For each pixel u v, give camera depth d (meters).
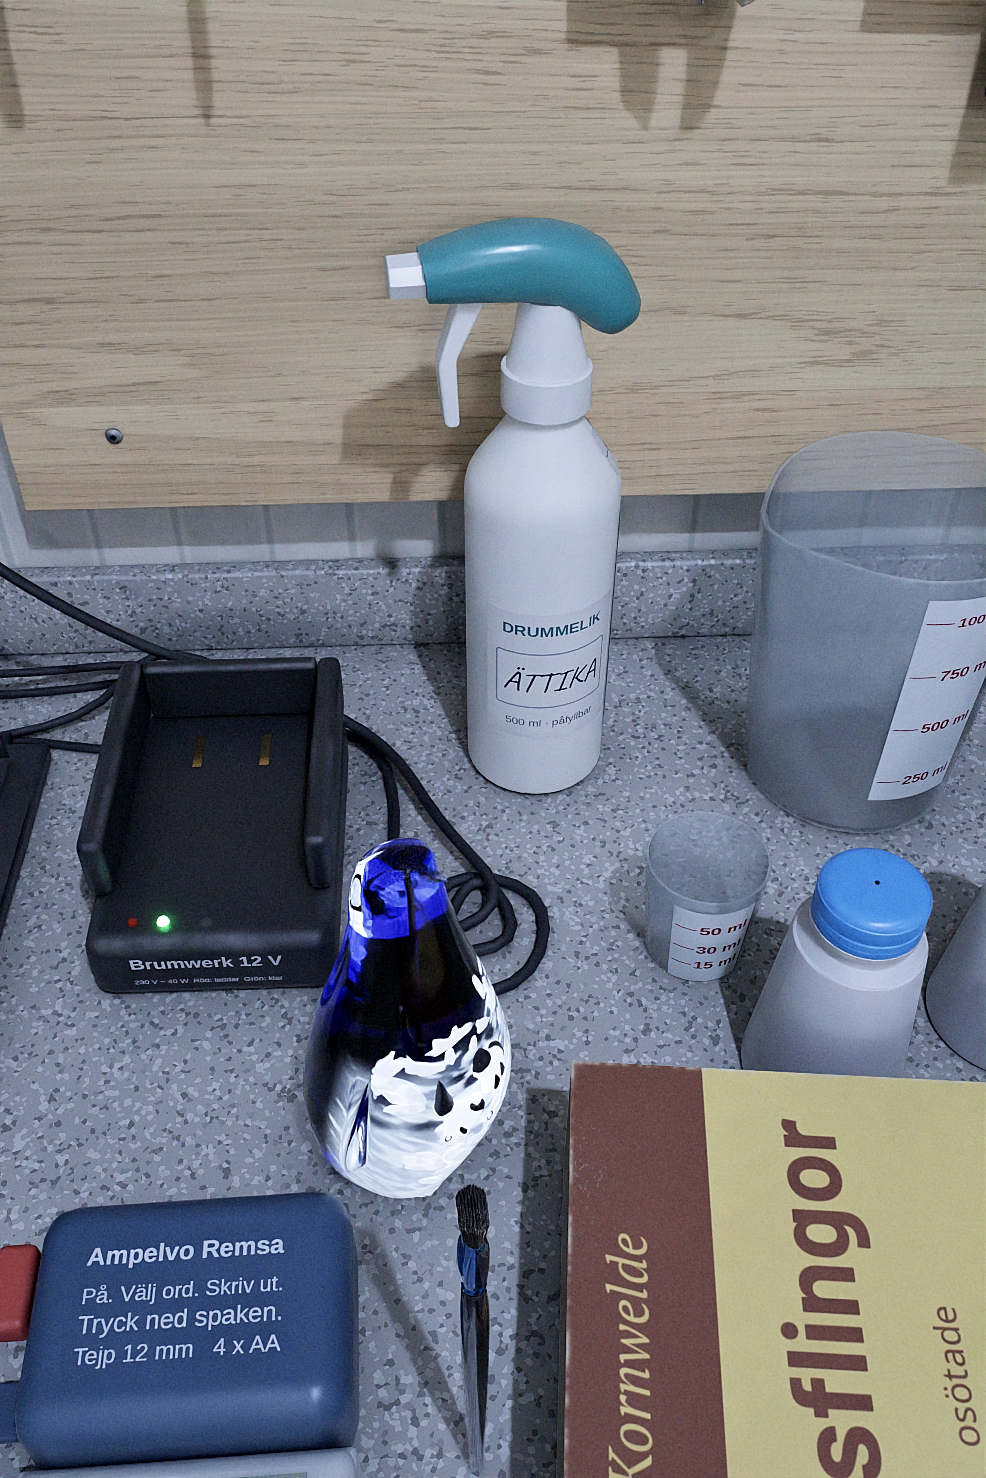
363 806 0.616
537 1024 0.527
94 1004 0.534
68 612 0.584
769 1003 0.480
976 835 0.601
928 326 0.572
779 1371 0.363
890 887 0.436
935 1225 0.394
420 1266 0.454
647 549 0.685
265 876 0.539
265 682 0.595
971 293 0.563
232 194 0.522
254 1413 0.374
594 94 0.501
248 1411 0.374
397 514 0.664
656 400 0.592
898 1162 0.409
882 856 0.447
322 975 0.531
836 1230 0.393
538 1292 0.447
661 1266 0.385
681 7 0.481
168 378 0.575
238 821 0.561
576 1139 0.416
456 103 0.502
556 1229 0.464
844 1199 0.400
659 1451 0.348
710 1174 0.407
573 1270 0.384
